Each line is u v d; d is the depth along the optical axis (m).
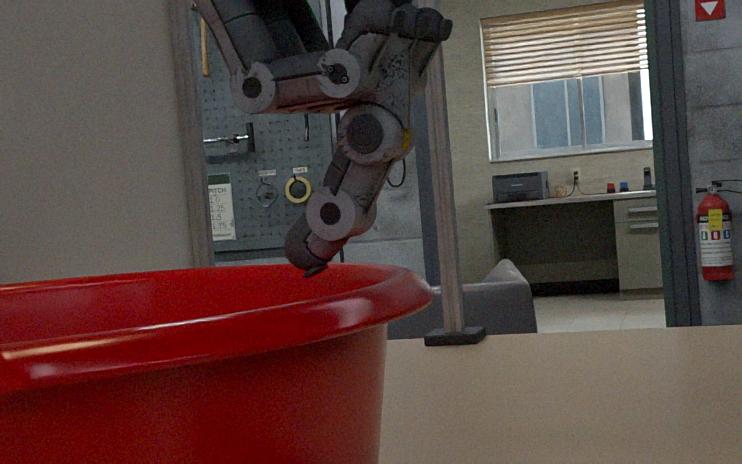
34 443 0.405
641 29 8.705
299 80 0.512
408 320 2.329
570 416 0.874
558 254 8.871
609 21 8.764
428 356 1.230
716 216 4.261
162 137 1.368
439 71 1.302
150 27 1.360
